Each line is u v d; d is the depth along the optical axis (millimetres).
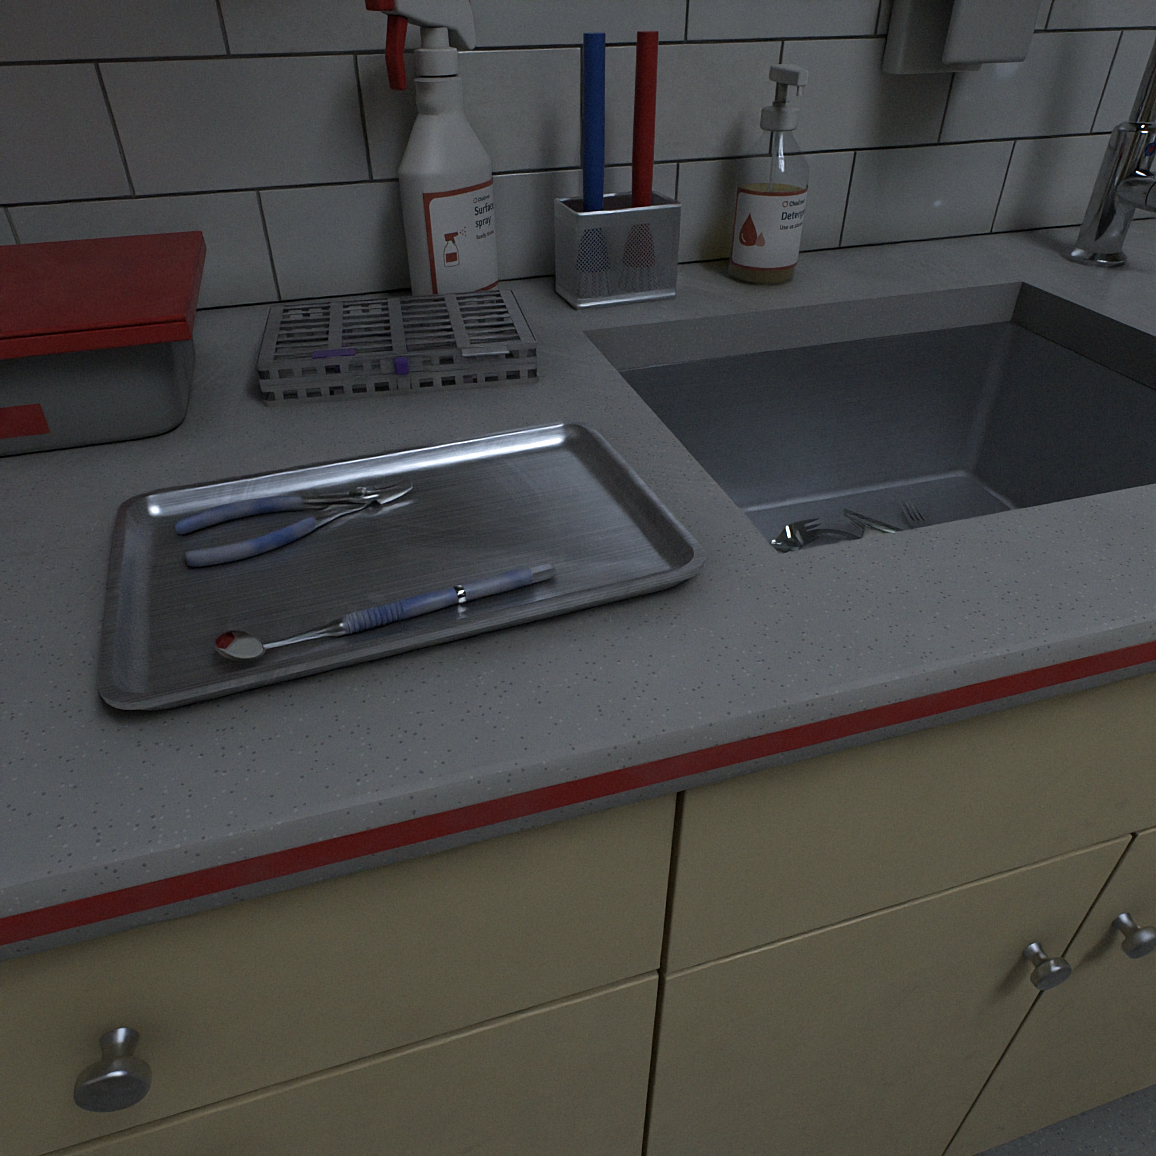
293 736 354
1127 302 793
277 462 548
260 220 763
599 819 399
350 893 376
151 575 440
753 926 501
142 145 706
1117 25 895
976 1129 880
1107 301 796
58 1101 399
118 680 362
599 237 776
